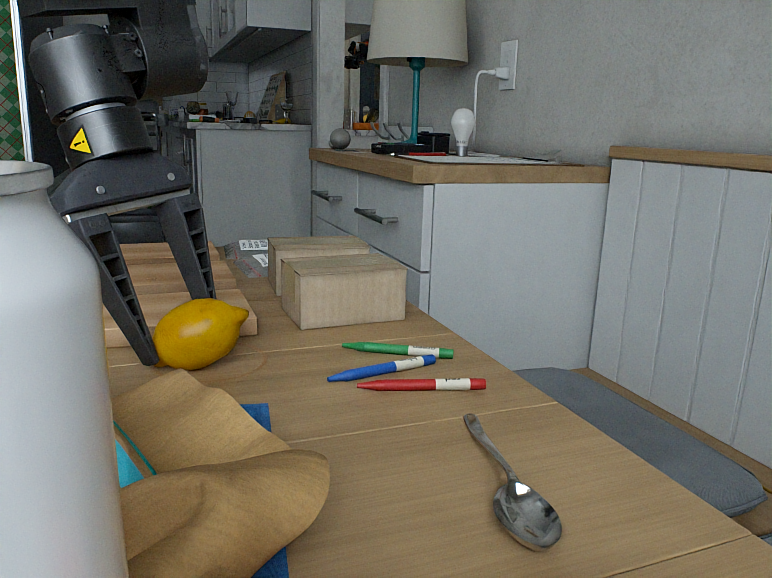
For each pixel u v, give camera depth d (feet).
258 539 0.681
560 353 4.289
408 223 3.884
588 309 4.281
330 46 10.347
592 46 4.165
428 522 0.939
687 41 3.435
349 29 11.828
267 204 11.225
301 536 0.898
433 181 3.639
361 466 1.089
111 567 0.339
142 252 2.533
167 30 1.470
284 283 1.936
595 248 4.174
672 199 3.509
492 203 3.814
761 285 3.039
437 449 1.155
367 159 4.284
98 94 1.342
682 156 3.393
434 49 5.079
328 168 5.461
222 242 11.109
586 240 4.132
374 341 1.732
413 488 1.027
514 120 5.100
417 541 0.895
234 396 1.352
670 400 3.617
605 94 4.082
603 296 4.106
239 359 1.565
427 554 0.867
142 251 2.552
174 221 1.536
